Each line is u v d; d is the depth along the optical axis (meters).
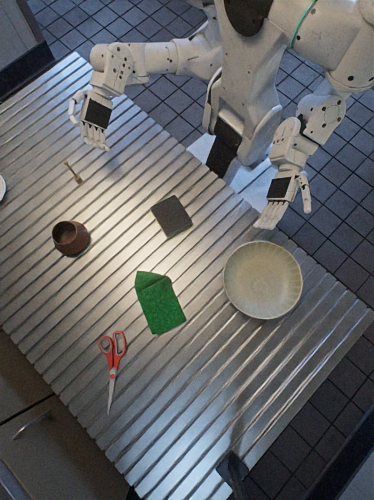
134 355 0.746
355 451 1.290
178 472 0.679
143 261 0.817
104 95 0.746
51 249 0.819
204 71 0.835
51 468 0.684
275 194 0.738
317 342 0.755
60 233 0.817
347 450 1.329
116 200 0.858
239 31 0.559
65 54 1.960
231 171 1.079
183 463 0.684
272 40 0.525
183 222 0.811
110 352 0.737
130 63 0.725
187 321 0.768
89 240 0.826
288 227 1.641
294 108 1.848
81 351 0.748
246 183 1.287
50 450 0.728
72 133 0.917
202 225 0.838
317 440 1.367
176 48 0.784
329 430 1.378
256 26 0.519
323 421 1.388
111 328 0.775
